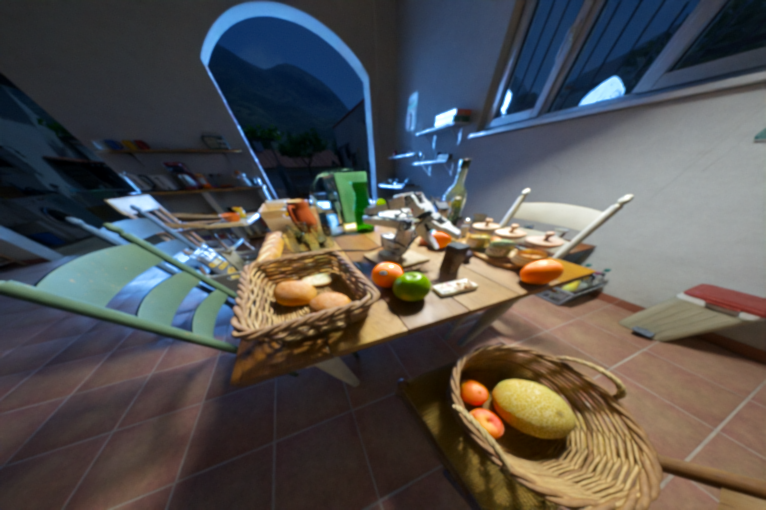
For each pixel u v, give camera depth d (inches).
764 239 30.81
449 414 16.95
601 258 49.59
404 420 29.49
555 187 51.92
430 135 82.88
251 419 30.40
